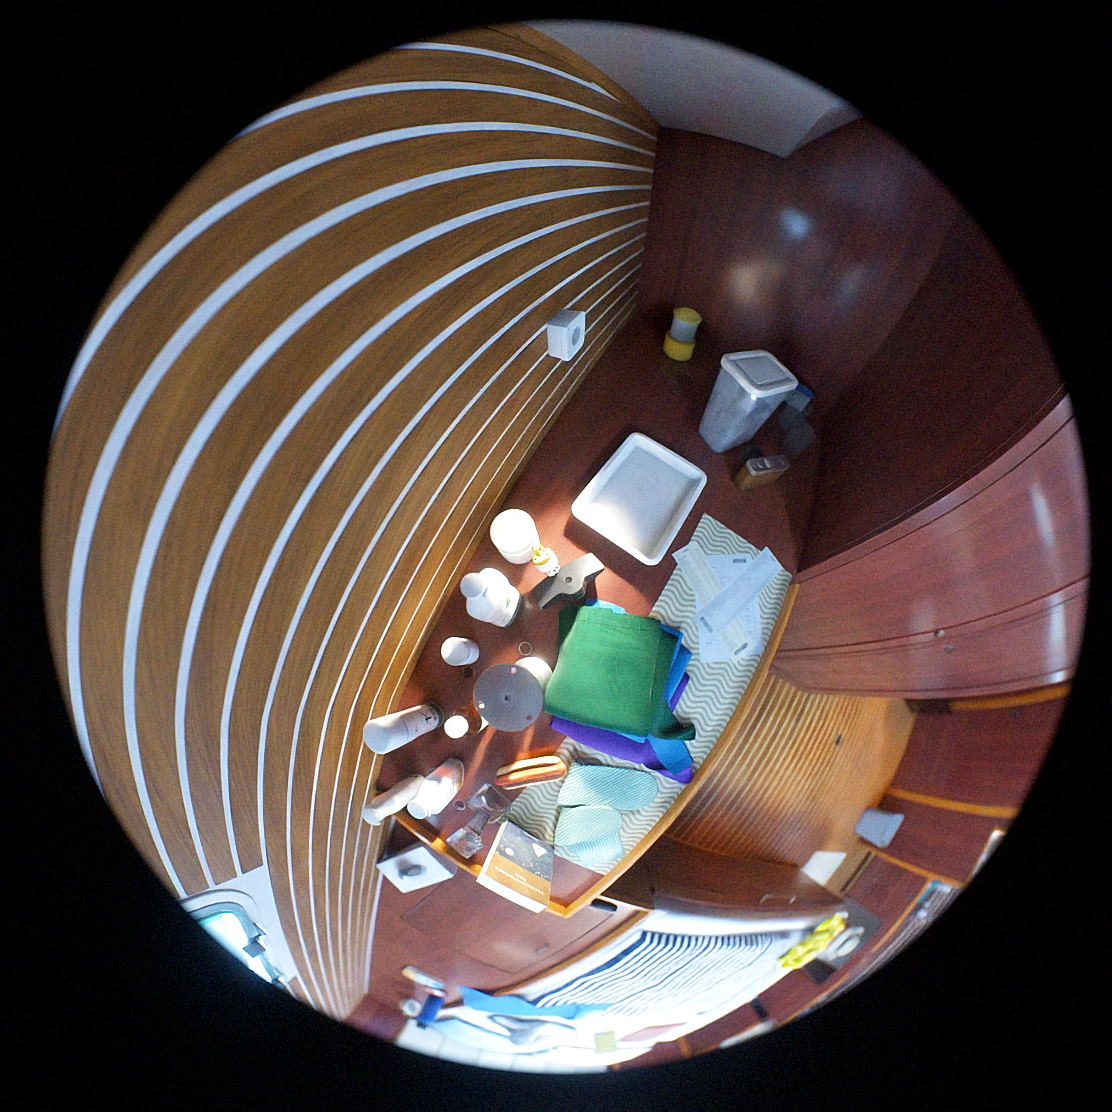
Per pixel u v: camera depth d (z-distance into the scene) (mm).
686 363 764
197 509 93
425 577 439
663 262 639
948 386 152
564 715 441
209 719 102
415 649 488
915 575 290
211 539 110
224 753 110
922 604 301
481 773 436
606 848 371
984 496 108
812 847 744
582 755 447
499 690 306
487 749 453
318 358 145
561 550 575
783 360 682
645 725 422
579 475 629
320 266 96
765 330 641
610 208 345
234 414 100
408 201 108
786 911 302
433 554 438
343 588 274
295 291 93
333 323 138
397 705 472
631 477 622
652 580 552
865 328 388
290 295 92
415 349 231
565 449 652
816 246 305
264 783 150
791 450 658
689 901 423
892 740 906
